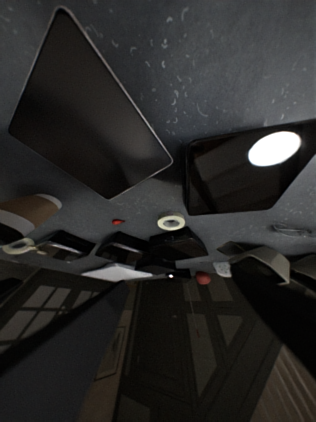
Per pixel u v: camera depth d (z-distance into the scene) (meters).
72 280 2.344
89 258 0.439
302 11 0.071
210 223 0.242
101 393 1.771
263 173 0.108
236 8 0.071
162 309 2.523
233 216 0.222
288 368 1.783
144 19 0.074
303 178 0.156
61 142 0.103
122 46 0.082
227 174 0.110
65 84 0.076
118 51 0.084
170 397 1.591
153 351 2.065
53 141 0.103
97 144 0.103
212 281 2.439
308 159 0.097
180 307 2.366
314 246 0.306
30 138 0.101
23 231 0.143
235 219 0.229
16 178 0.172
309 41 0.079
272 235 0.270
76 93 0.079
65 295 2.145
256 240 0.291
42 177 0.169
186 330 2.049
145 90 0.099
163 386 1.702
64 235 0.282
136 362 2.064
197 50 0.083
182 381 1.647
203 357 1.718
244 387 1.380
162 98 0.102
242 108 0.105
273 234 0.267
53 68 0.071
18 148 0.139
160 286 2.977
